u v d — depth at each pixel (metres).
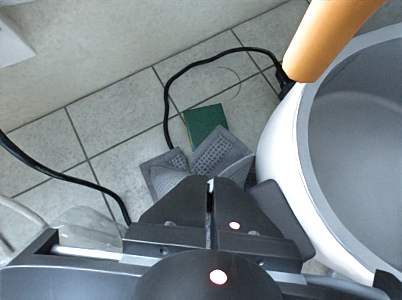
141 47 0.350
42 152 0.353
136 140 0.358
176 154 0.334
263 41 0.406
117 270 0.089
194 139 0.333
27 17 0.238
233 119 0.367
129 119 0.367
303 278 0.095
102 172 0.345
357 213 0.280
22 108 0.338
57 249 0.105
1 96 0.304
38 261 0.091
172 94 0.379
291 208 0.216
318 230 0.186
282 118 0.224
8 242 0.320
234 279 0.072
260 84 0.383
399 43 0.236
